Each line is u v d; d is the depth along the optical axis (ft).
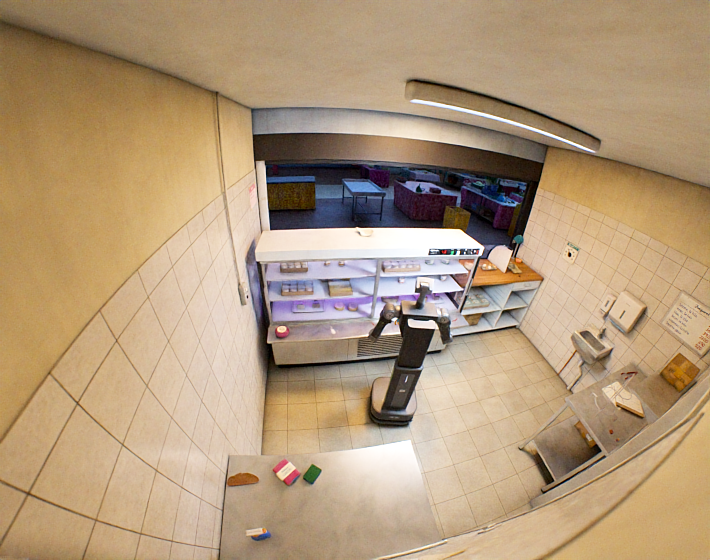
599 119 2.291
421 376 9.068
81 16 0.675
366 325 8.096
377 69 2.695
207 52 1.807
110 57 1.272
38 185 0.929
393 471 3.794
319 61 2.448
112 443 1.363
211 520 2.545
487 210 27.068
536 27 0.935
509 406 7.585
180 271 3.025
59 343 1.098
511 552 0.664
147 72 1.835
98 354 1.449
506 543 0.900
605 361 6.329
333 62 2.485
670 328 4.056
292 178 26.831
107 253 1.665
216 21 1.225
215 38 1.519
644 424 3.453
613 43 0.734
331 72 2.962
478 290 11.632
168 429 2.240
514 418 7.131
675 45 0.485
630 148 3.102
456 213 18.968
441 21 1.215
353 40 1.772
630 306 5.299
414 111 6.759
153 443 1.904
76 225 1.300
